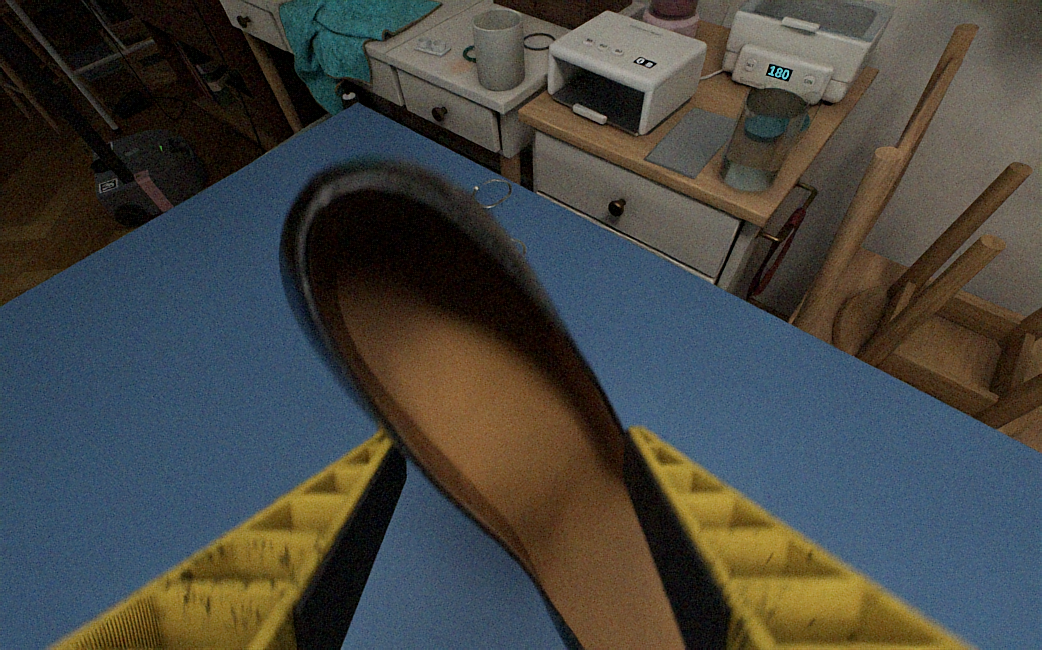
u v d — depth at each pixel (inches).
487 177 29.00
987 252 22.19
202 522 17.98
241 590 2.70
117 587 16.82
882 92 33.21
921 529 16.85
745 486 17.94
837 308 34.68
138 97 86.31
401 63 34.73
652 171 26.56
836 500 17.52
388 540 17.35
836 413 19.44
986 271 36.39
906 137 22.06
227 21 56.06
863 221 21.64
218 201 28.72
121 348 22.77
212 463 19.30
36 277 64.39
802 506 17.45
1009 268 35.28
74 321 23.84
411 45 35.79
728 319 22.31
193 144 80.85
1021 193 31.96
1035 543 16.45
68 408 21.02
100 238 68.33
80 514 18.34
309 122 70.20
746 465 18.38
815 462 18.34
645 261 24.59
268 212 27.97
